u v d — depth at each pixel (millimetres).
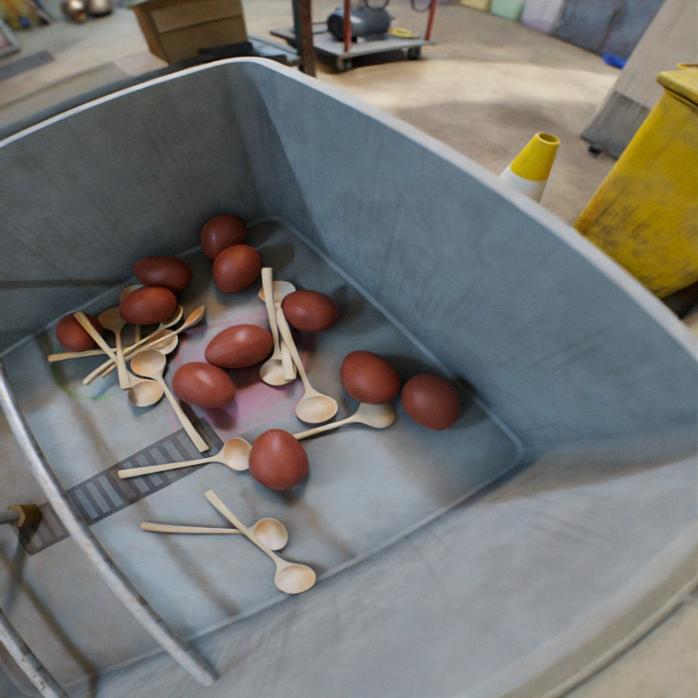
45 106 977
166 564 358
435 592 220
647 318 185
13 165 255
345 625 227
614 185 746
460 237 270
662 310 181
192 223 469
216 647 274
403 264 367
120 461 400
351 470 409
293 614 291
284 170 417
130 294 423
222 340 403
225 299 484
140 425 418
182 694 194
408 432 427
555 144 592
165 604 338
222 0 897
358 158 291
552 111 1295
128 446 408
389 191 295
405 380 451
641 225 769
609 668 129
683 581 159
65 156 281
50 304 436
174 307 448
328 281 498
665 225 713
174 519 379
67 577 340
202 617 335
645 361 205
